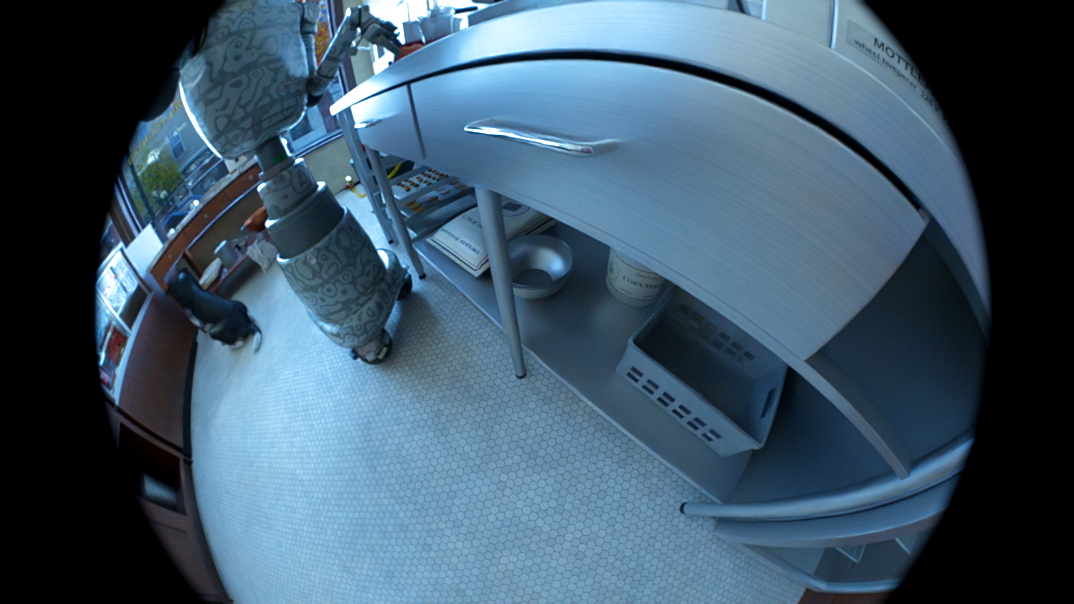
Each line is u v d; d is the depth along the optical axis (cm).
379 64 64.0
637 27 7.9
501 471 68.9
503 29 12.4
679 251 17.1
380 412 78.5
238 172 77.3
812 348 11.9
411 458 69.5
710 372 63.7
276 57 16.5
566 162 19.2
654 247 18.5
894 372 16.6
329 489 57.9
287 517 45.7
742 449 42.0
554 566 50.6
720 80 10.4
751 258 13.0
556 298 81.4
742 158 10.0
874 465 12.7
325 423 73.0
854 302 8.1
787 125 6.8
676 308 72.8
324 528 48.2
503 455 72.1
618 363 67.2
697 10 5.2
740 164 10.3
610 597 43.0
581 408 81.6
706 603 35.4
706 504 47.9
